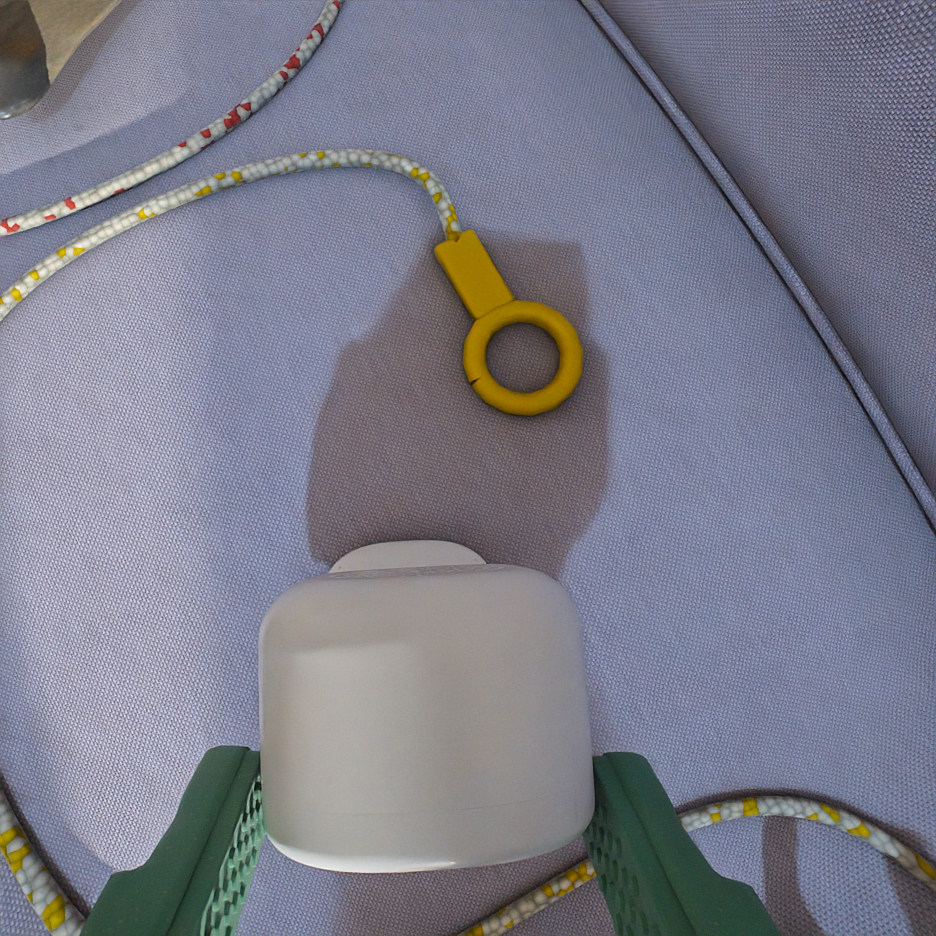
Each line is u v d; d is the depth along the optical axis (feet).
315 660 0.308
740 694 0.675
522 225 0.773
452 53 0.816
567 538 0.702
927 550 0.712
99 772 0.638
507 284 0.758
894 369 0.650
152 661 0.663
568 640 0.326
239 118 0.772
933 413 0.625
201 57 0.801
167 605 0.674
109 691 0.655
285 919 0.616
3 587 0.671
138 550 0.684
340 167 0.780
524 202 0.779
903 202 0.559
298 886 0.623
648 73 0.791
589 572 0.695
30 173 0.764
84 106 0.783
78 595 0.673
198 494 0.698
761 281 0.769
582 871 0.619
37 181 0.762
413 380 0.731
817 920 0.633
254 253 0.754
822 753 0.664
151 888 0.254
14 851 0.603
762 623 0.690
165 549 0.685
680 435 0.729
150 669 0.661
